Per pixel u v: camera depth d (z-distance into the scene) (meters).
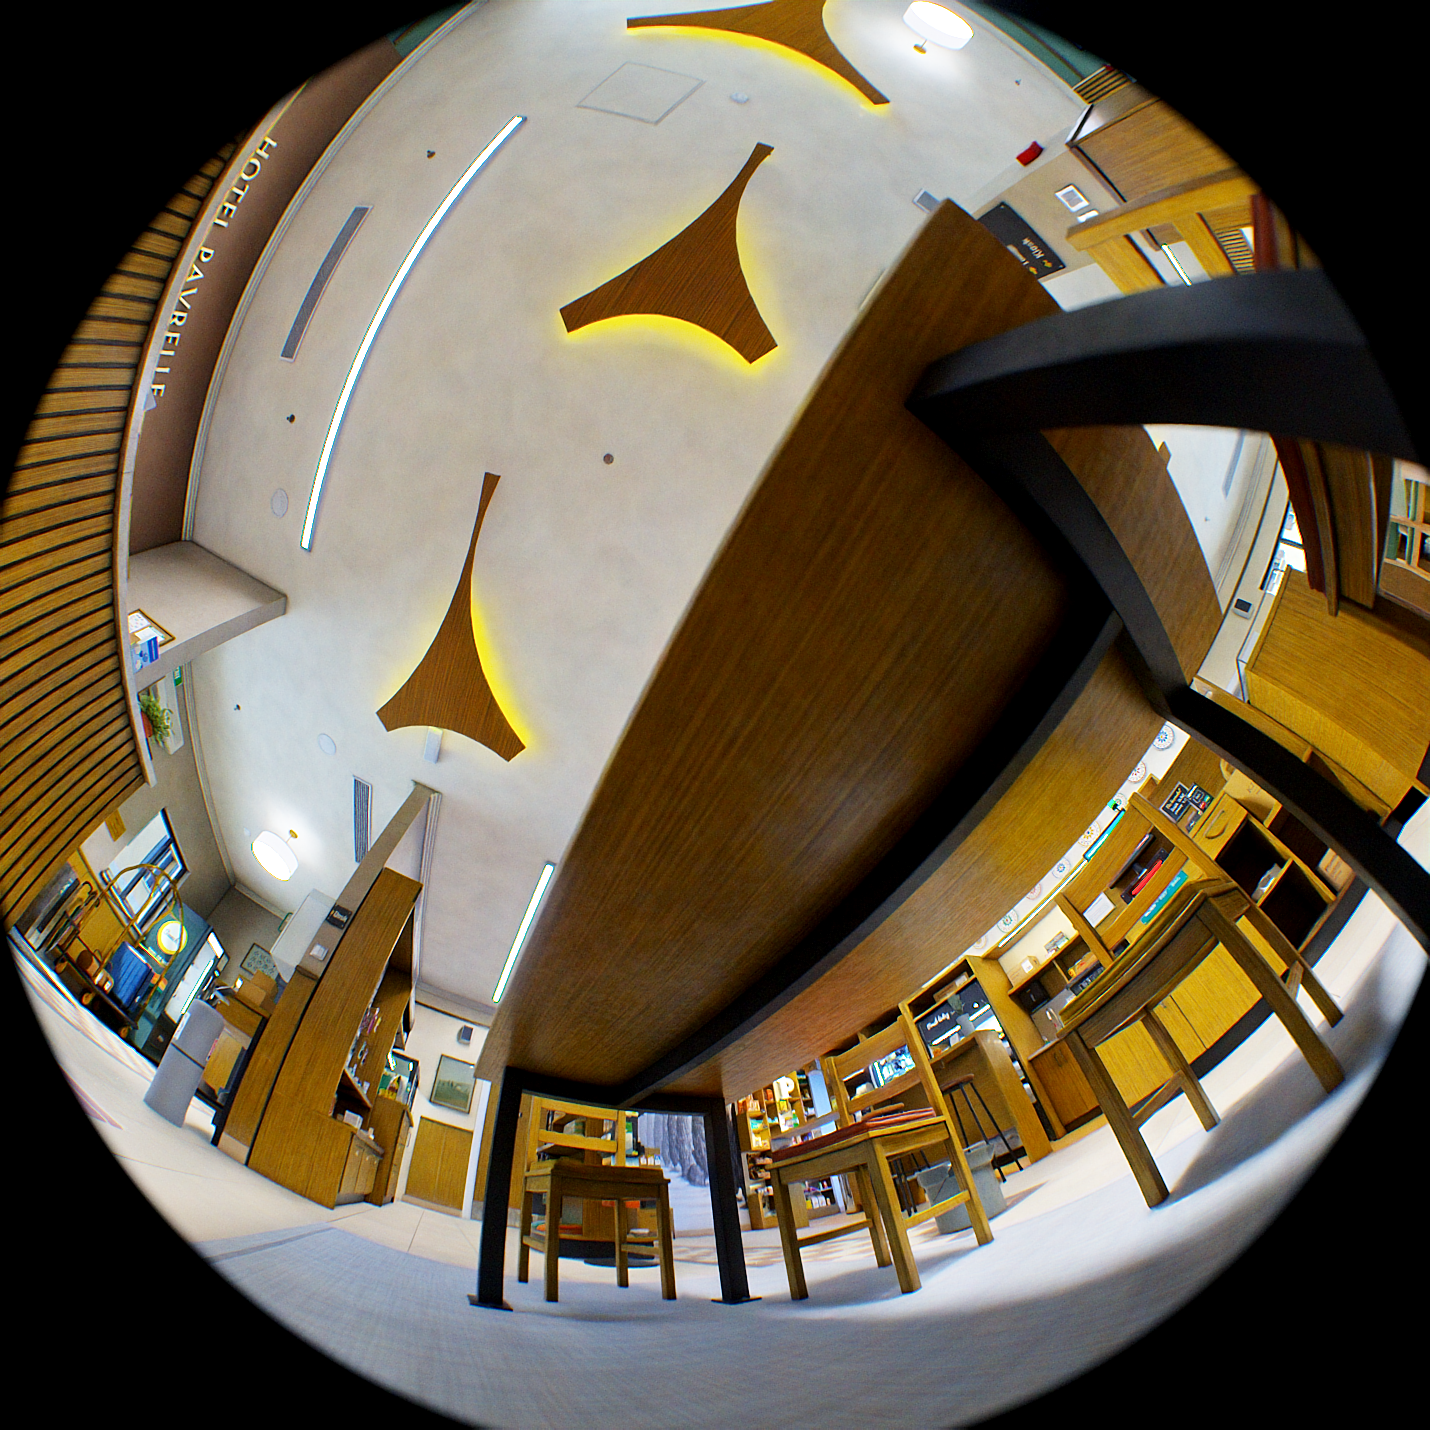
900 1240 0.442
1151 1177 0.206
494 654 2.580
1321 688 0.574
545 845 3.343
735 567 0.392
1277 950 0.311
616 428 2.072
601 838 0.524
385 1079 2.447
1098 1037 0.474
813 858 0.580
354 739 2.716
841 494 0.368
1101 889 0.835
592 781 3.096
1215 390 0.078
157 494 1.158
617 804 0.502
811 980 0.640
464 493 2.109
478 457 2.029
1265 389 0.051
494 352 1.757
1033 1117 1.735
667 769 0.486
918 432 0.344
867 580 0.409
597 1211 1.465
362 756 2.790
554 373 1.878
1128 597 0.378
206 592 1.569
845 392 0.324
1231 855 1.061
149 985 1.218
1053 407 0.193
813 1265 0.790
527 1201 0.803
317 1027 1.219
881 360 0.310
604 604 2.526
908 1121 0.778
